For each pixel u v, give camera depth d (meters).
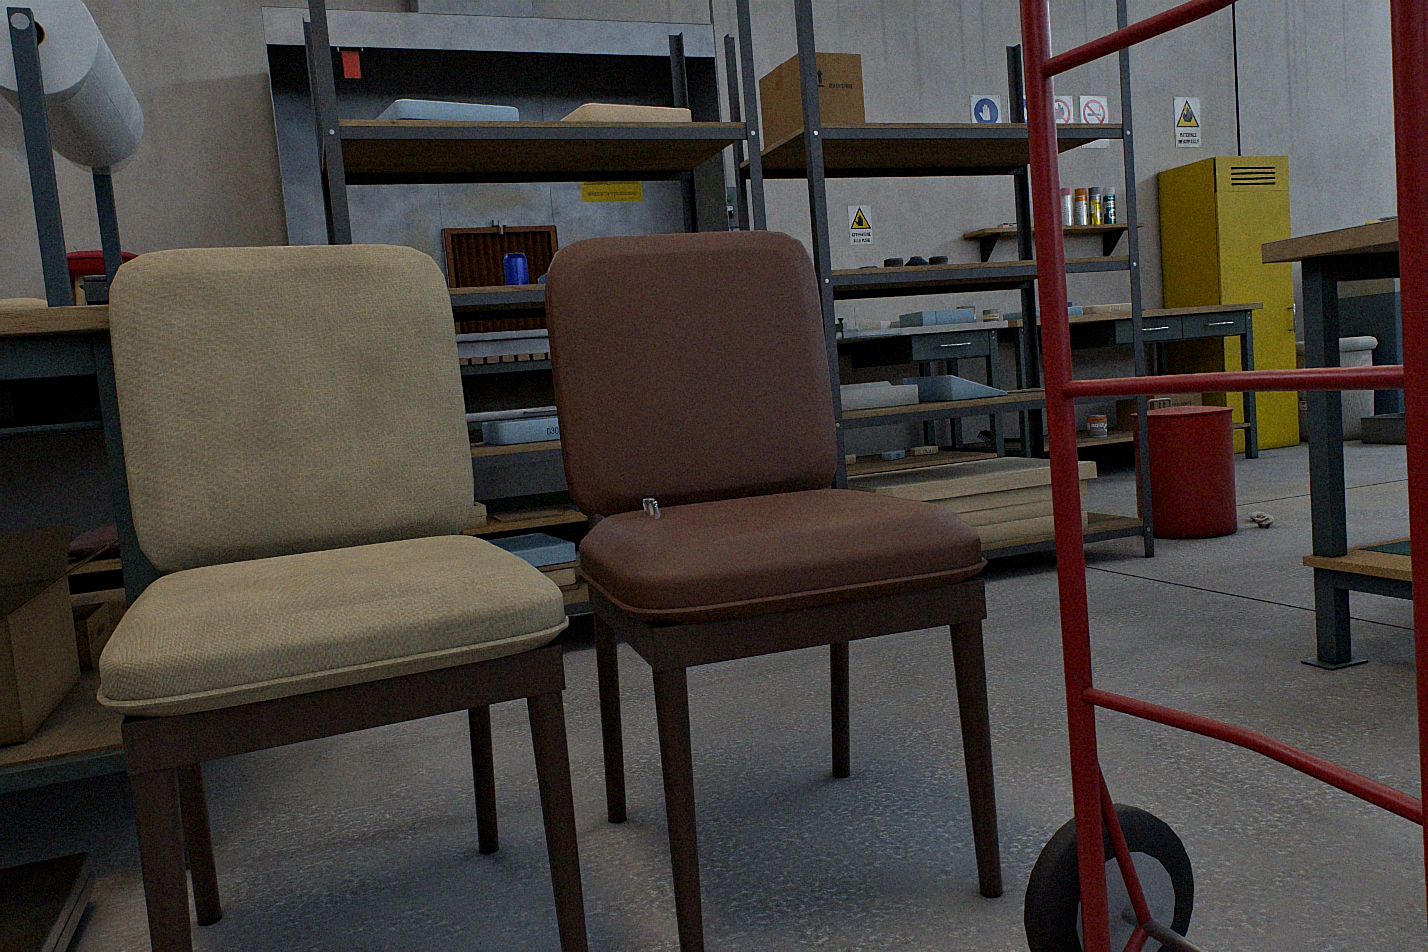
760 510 1.400
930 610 1.301
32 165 1.582
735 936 1.305
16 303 2.147
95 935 1.455
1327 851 1.395
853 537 1.266
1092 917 1.032
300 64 4.600
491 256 4.885
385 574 1.147
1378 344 6.575
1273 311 6.326
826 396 1.728
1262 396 6.327
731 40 3.422
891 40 5.867
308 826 1.773
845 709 1.756
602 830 1.653
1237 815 1.521
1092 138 3.280
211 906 1.452
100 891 1.593
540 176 3.213
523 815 1.740
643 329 1.635
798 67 3.076
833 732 1.771
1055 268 0.979
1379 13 7.120
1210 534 3.660
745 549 1.230
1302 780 1.622
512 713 2.310
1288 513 4.037
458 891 1.489
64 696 1.949
